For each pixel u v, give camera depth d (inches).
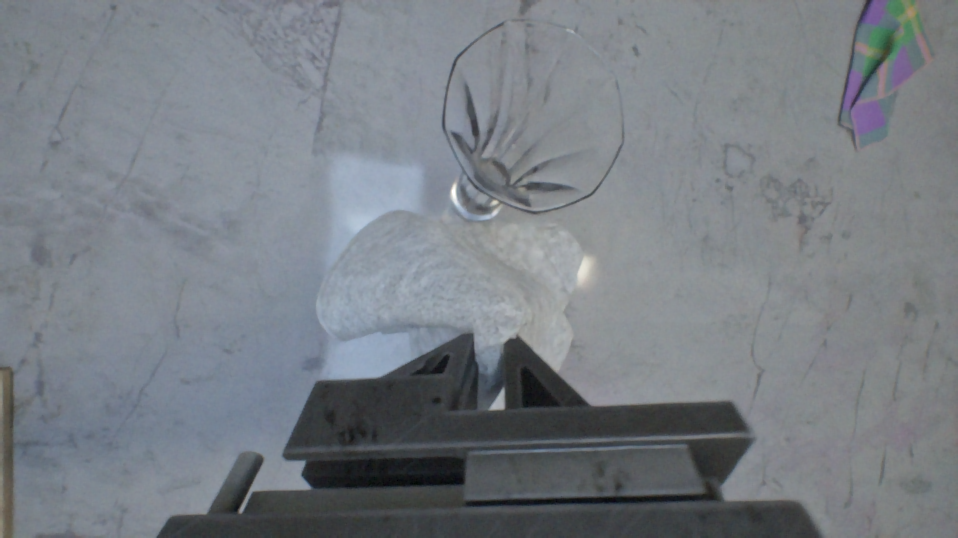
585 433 2.56
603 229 14.71
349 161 12.86
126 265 11.78
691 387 15.78
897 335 17.73
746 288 16.06
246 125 12.22
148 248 11.87
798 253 16.47
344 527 2.22
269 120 12.34
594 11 14.23
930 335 18.11
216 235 12.21
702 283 15.64
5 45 10.96
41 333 11.45
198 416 12.36
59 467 11.70
